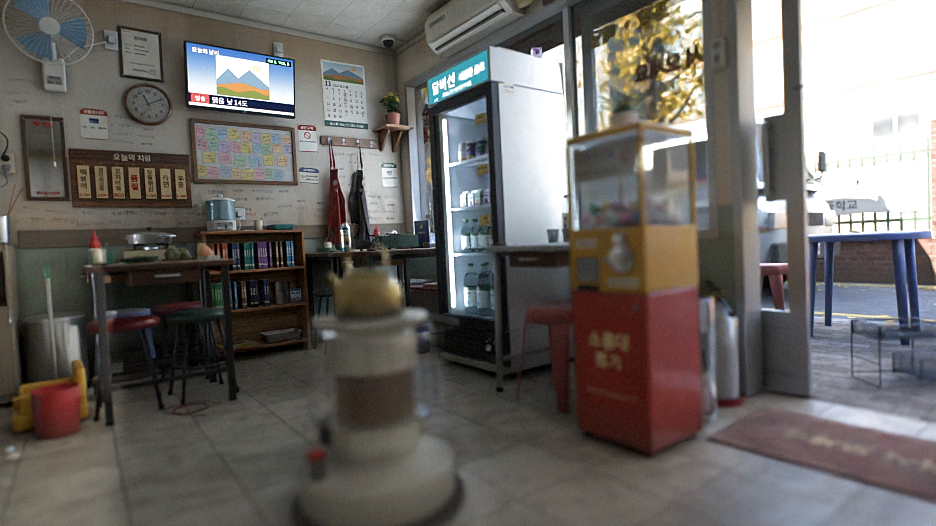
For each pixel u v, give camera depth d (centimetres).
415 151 445.5
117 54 330.5
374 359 138.5
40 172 306.8
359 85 430.8
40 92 307.6
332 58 416.9
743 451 172.6
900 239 309.6
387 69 446.8
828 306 377.0
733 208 227.0
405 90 441.7
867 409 205.8
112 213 328.7
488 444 189.2
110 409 231.6
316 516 134.5
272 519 143.7
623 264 172.0
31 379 284.9
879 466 155.8
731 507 138.3
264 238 382.8
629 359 173.3
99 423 235.7
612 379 179.4
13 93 300.3
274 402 255.0
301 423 222.2
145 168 336.5
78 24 301.4
